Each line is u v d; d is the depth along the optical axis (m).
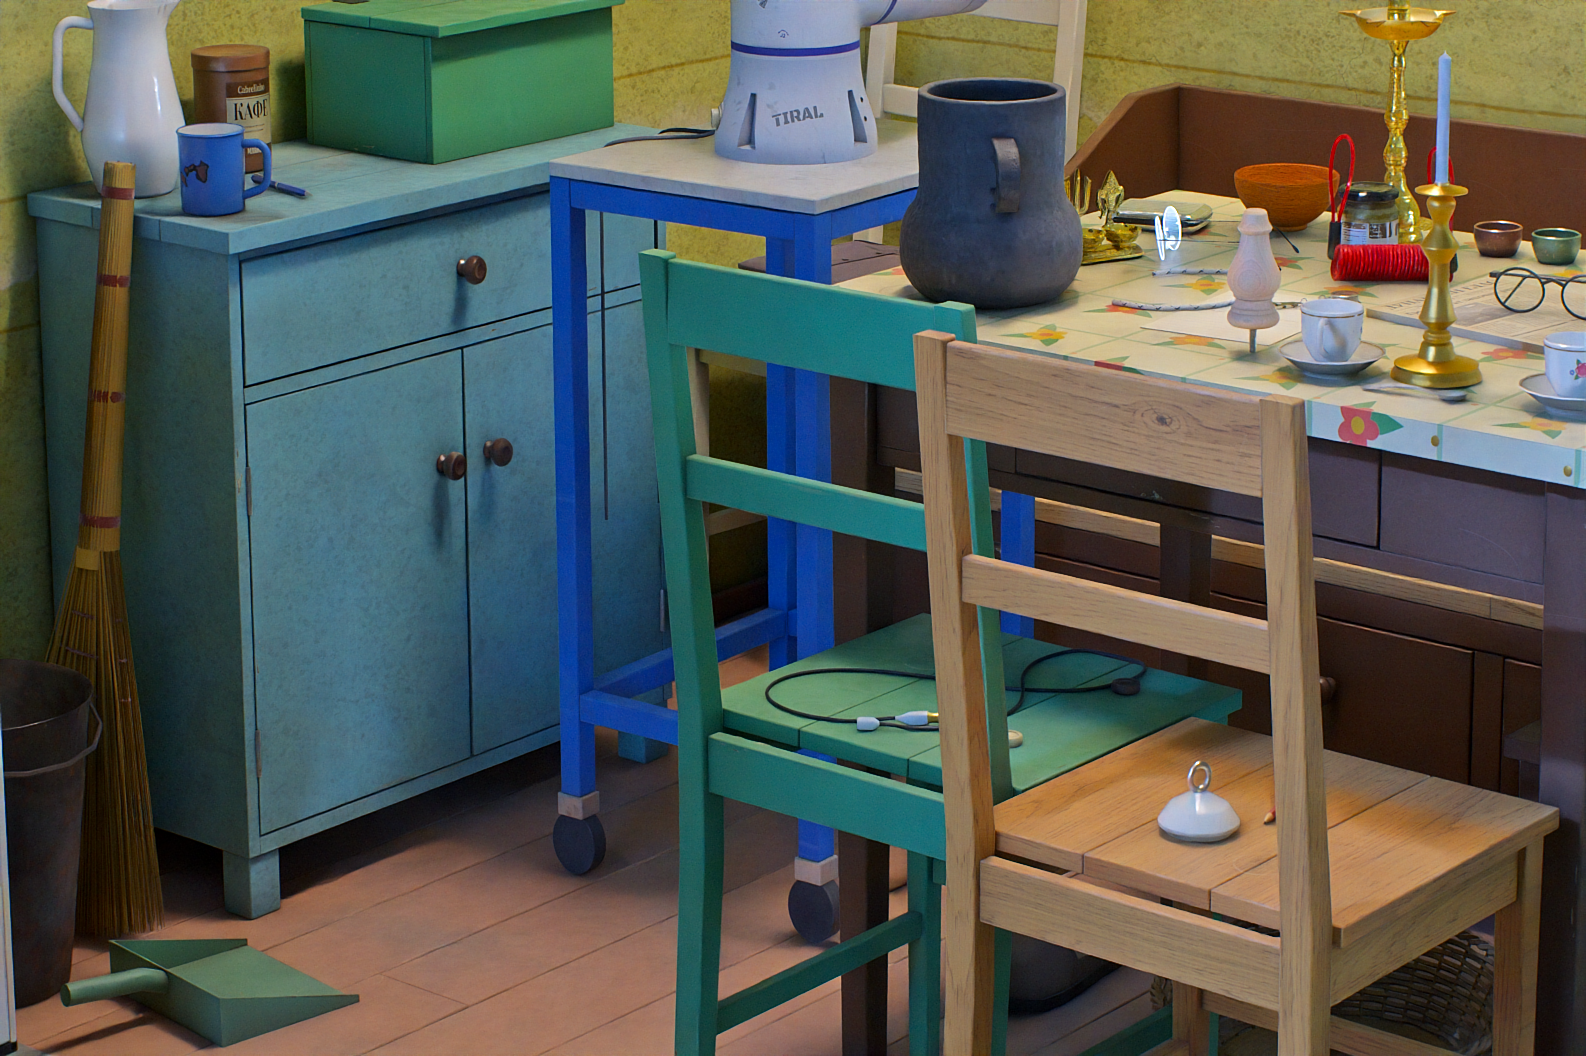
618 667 5.243
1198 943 3.440
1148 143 5.573
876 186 4.592
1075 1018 4.481
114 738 4.685
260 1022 4.452
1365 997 4.464
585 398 4.803
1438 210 3.757
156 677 4.824
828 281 4.539
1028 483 4.041
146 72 4.746
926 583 5.194
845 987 4.313
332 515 4.797
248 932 4.753
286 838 4.810
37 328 4.866
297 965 4.654
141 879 4.717
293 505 4.744
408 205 4.803
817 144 4.698
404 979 4.610
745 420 5.943
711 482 3.830
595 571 5.182
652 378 3.835
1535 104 5.300
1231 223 4.516
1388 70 5.442
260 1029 4.454
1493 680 4.647
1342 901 3.428
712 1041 3.999
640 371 5.199
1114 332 4.003
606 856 4.990
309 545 4.774
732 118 4.736
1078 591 3.428
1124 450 3.341
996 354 3.415
